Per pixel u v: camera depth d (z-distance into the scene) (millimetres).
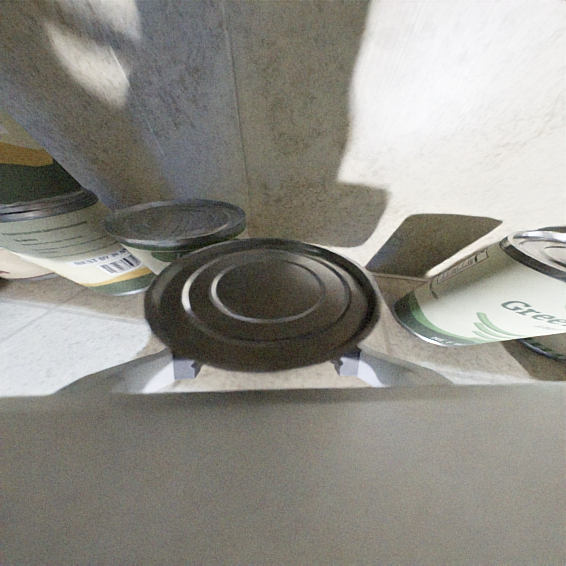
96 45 97
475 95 91
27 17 92
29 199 92
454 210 147
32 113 132
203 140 130
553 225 145
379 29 79
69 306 162
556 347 135
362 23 78
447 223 159
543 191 125
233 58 93
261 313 52
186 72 100
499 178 122
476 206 142
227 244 76
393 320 165
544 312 83
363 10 76
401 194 142
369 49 84
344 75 92
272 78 97
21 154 85
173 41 91
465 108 96
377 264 226
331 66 90
